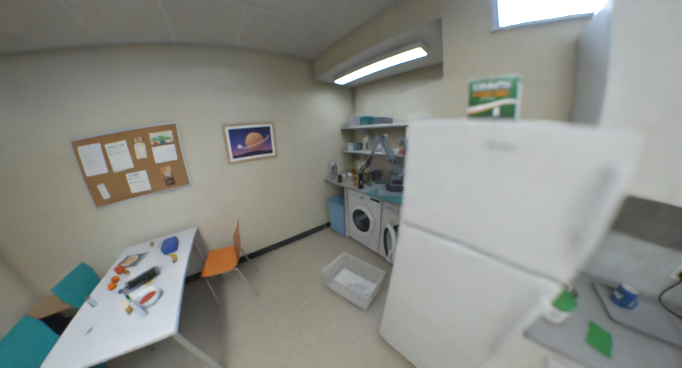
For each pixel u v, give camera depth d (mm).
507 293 352
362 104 2304
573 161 196
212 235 1571
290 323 1170
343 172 2699
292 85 1755
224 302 1284
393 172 1726
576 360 180
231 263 1297
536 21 349
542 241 271
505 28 462
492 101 483
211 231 1556
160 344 735
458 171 426
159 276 736
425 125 468
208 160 1393
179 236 1216
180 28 725
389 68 1570
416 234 602
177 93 1023
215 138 1385
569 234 219
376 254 2058
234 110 1430
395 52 1145
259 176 1815
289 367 824
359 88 2251
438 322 586
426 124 465
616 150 126
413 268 649
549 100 451
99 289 490
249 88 1455
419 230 591
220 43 1087
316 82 1944
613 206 126
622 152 117
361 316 1245
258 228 1954
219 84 1248
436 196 503
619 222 289
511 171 312
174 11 560
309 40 1345
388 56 1208
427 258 582
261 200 1903
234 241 1205
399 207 1600
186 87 1058
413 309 697
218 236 1621
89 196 665
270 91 1613
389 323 891
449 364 559
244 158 1630
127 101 753
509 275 346
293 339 1034
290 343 1000
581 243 185
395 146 2078
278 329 1106
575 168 195
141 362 555
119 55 587
